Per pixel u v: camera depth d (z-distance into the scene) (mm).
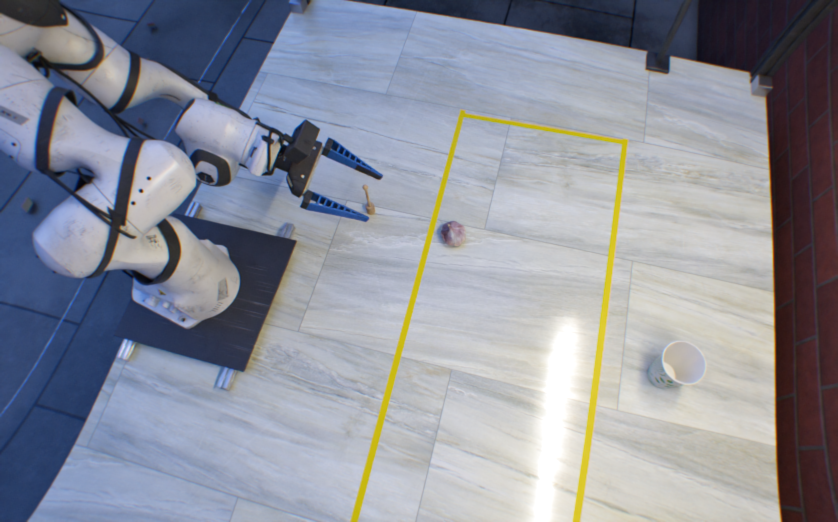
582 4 2516
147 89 911
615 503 912
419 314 1066
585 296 1077
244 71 2368
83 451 963
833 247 1064
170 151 762
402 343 1041
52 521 916
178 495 929
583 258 1113
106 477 943
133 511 918
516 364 1020
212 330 1033
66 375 1790
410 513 913
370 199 1184
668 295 1075
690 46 2393
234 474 944
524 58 1355
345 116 1285
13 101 668
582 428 968
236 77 2353
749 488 916
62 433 1708
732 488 916
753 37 1740
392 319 1063
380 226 1154
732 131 1249
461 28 1405
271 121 1283
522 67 1342
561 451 952
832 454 942
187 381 1017
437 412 985
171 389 1011
